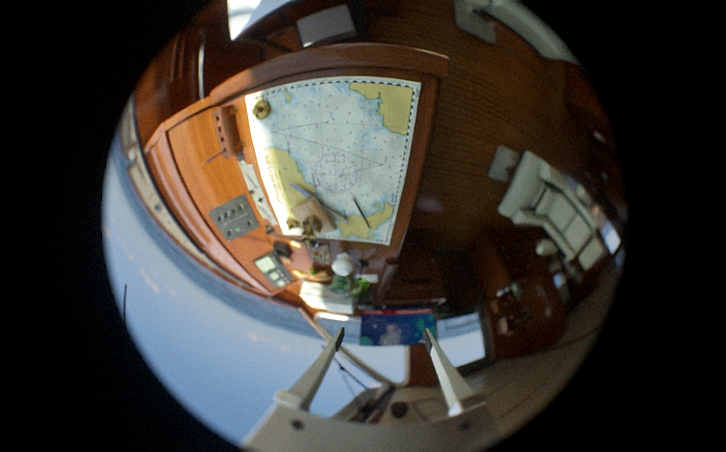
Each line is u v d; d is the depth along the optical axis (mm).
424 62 203
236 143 347
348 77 265
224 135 289
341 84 278
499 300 1351
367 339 1065
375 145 387
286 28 438
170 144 171
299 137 374
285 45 569
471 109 873
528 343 685
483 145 1064
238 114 300
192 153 268
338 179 463
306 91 286
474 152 1131
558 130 563
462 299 1536
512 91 605
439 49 576
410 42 581
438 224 1786
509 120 816
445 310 1457
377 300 1148
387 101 304
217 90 202
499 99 719
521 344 737
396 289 1254
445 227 1815
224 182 424
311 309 1411
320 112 327
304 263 850
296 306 1324
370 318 1222
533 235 1565
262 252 724
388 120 338
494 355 802
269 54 597
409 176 443
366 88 284
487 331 1118
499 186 1320
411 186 466
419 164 413
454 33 421
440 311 1456
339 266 624
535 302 917
